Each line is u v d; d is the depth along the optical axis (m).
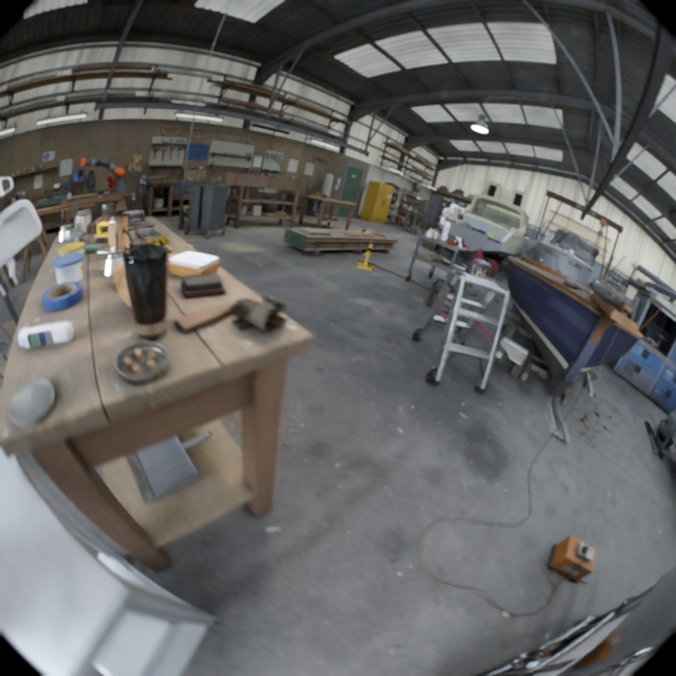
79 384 0.287
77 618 0.073
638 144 3.071
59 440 0.231
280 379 0.596
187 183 5.237
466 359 2.376
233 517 0.872
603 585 0.519
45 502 0.170
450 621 0.586
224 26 3.076
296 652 0.462
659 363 2.429
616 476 1.233
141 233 0.981
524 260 2.844
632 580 0.433
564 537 0.873
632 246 7.699
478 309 2.169
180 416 0.462
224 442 0.935
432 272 4.664
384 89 6.587
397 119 9.084
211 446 0.903
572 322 1.446
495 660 0.379
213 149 5.707
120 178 3.363
